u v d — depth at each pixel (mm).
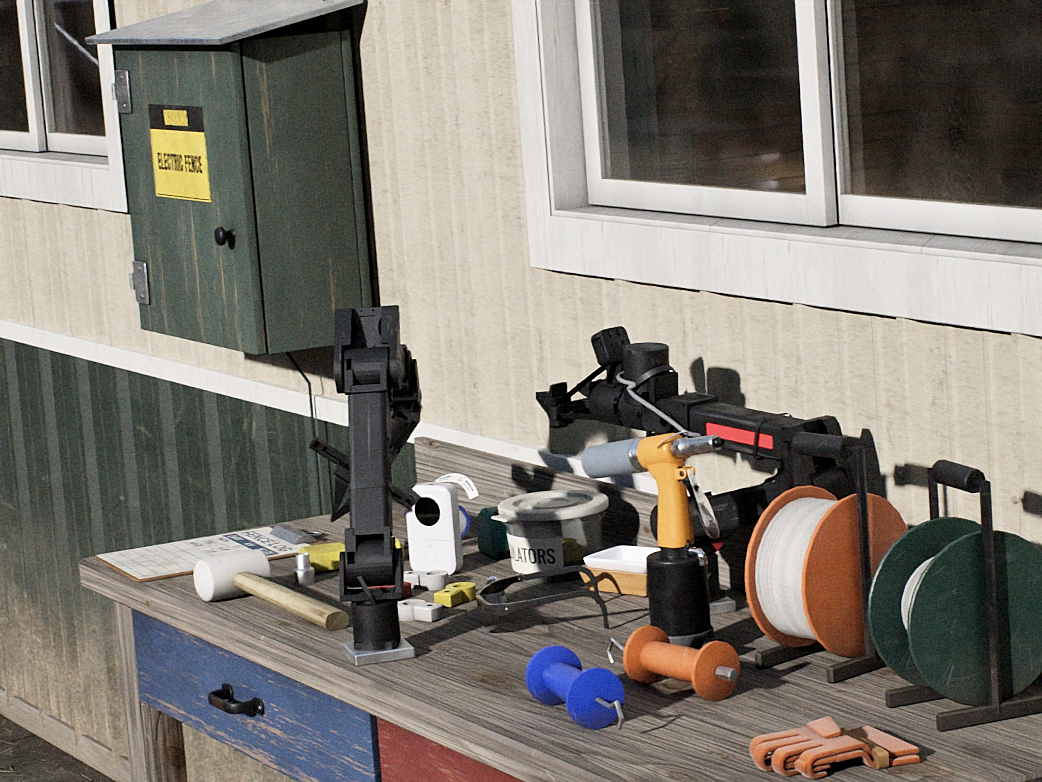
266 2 5200
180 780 4653
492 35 4598
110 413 6281
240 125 4905
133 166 5327
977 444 3669
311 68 4954
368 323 3996
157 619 4377
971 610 3350
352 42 5026
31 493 6798
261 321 4960
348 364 3979
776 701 3517
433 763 3701
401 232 4925
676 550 3717
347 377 3935
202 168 5053
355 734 3895
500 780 3547
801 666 3667
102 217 6116
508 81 4574
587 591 3908
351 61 4989
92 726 6659
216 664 4284
